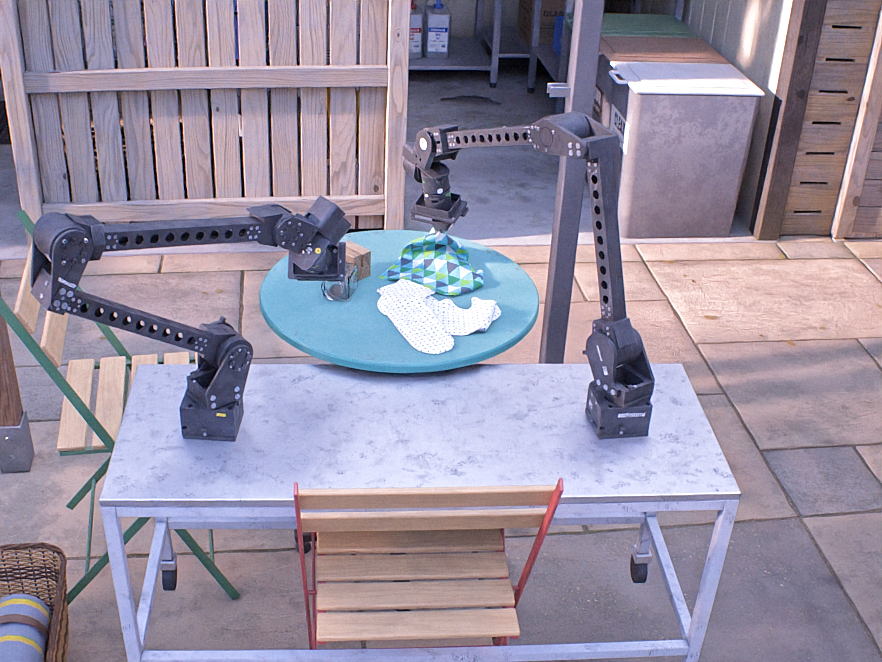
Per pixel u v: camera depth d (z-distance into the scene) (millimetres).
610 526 2865
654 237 4346
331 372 2155
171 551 2388
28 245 3980
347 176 4061
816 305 3949
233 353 1884
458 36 6247
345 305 2314
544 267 4095
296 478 1871
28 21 3593
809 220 4410
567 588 2663
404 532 2113
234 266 3995
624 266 4135
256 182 4023
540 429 2025
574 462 1945
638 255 4223
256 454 1922
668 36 4652
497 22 5643
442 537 2106
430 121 5357
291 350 3529
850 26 4205
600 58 4433
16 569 2364
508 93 5776
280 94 3858
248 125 3903
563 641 2512
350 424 2012
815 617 2606
